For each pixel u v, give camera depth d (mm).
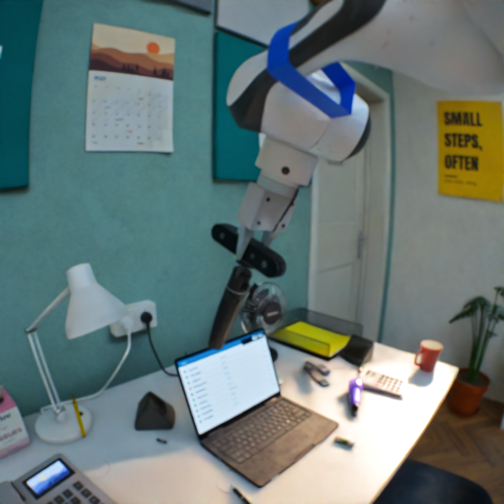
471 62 152
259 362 936
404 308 2467
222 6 961
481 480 1302
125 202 965
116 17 752
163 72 922
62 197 823
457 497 767
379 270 2358
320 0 1279
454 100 1773
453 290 2143
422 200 2182
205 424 789
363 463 690
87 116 802
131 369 1100
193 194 1132
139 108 906
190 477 663
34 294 823
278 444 759
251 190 489
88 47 734
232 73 1082
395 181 2302
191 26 936
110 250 966
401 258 2409
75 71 736
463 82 175
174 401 952
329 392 997
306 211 1593
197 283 1229
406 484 862
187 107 1027
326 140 358
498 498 1155
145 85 895
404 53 181
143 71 875
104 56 773
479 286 1988
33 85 667
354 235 2296
